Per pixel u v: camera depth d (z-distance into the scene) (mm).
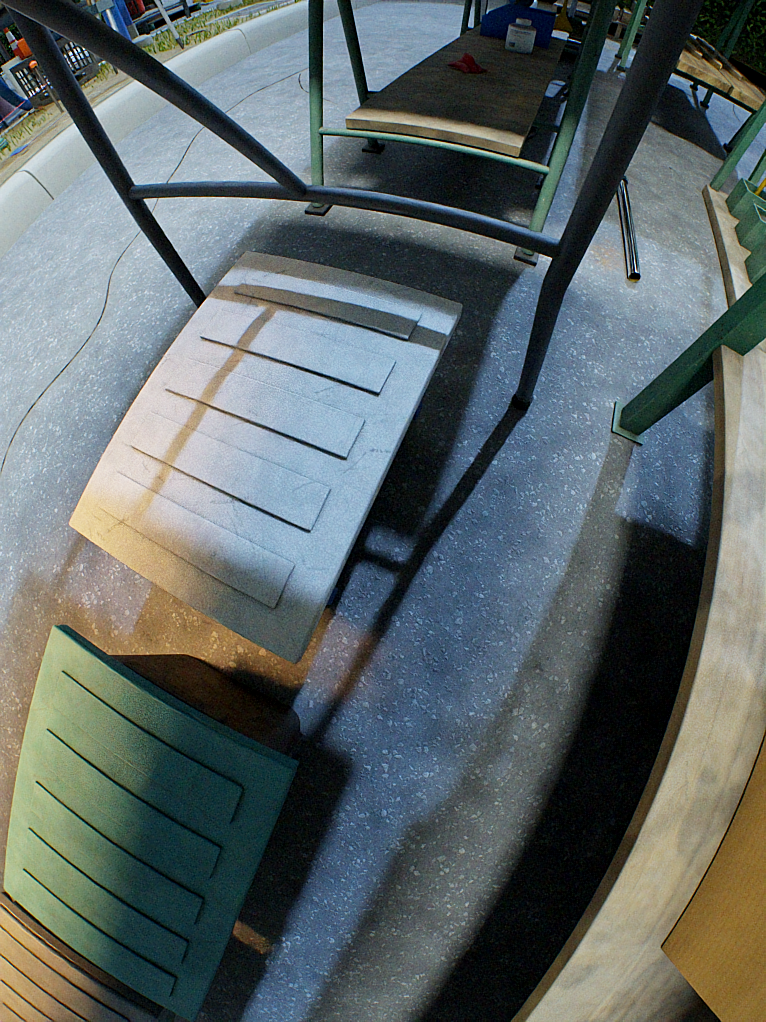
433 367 327
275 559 285
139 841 232
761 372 295
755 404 285
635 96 117
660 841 201
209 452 308
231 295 355
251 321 340
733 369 295
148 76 100
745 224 591
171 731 257
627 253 616
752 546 253
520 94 516
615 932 182
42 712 259
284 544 291
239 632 276
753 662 230
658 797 211
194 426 318
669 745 227
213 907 218
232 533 291
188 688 354
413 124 467
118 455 315
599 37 256
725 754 214
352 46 440
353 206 278
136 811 237
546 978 183
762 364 297
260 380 326
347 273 355
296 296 345
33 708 260
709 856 191
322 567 286
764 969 89
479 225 258
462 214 257
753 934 114
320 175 600
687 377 373
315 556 288
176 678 364
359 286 350
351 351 326
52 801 235
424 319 337
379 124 481
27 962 176
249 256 370
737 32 586
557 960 189
